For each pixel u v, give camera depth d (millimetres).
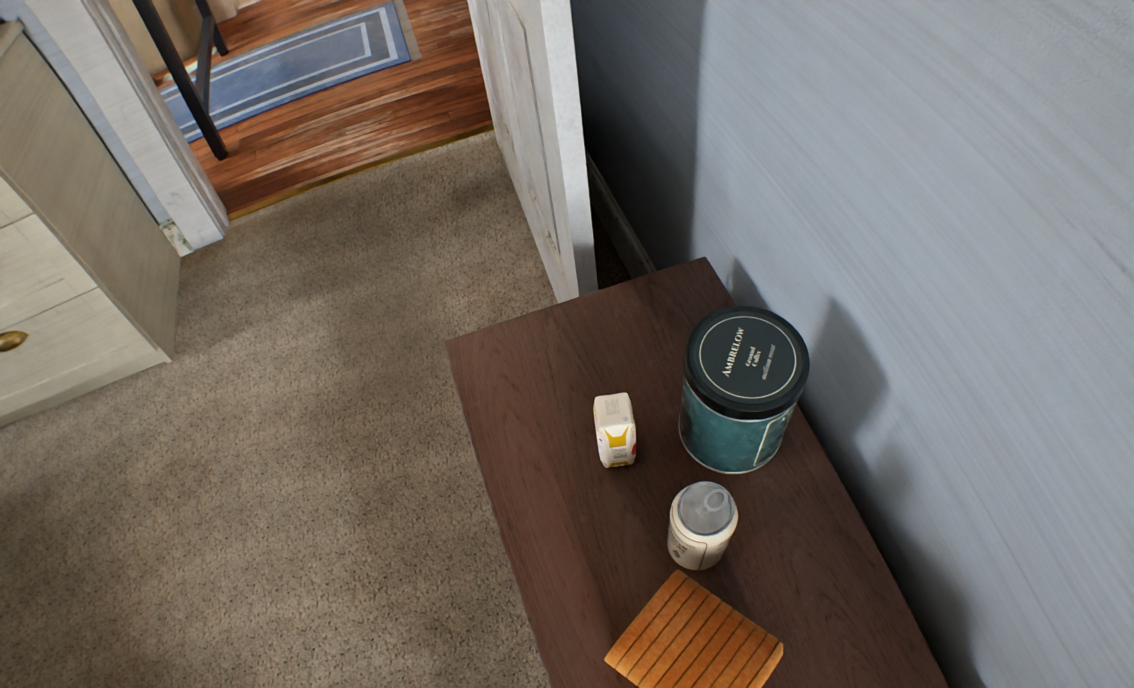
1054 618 455
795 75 628
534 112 1001
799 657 616
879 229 585
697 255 1116
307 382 1468
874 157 553
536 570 697
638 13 973
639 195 1330
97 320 1319
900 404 641
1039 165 365
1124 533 365
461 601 1159
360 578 1193
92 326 1325
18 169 1011
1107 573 387
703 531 590
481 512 1260
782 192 750
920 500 648
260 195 1888
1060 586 442
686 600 561
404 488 1300
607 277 1576
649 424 790
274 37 2555
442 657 1098
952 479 578
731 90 779
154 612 1151
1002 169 402
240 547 1237
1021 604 499
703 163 952
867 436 731
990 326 470
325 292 1625
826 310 741
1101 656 406
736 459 711
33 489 1336
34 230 1068
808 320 795
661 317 880
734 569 679
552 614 667
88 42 1185
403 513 1268
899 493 690
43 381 1374
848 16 505
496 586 1172
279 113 2156
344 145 1986
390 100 2110
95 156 1333
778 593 659
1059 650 454
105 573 1203
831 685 594
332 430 1390
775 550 687
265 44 2527
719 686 510
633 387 821
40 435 1432
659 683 522
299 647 1113
